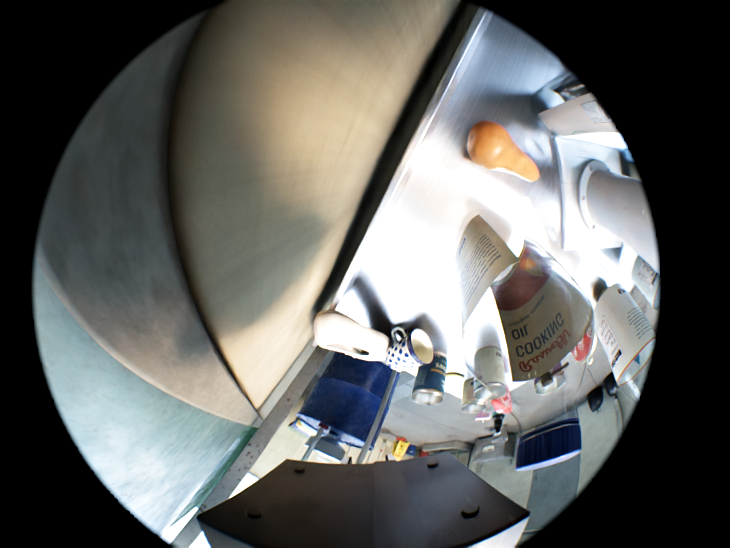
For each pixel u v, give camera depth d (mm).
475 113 146
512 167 141
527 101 86
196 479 171
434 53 98
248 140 58
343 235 299
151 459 54
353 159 160
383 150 214
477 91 121
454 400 1880
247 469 309
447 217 256
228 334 134
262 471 2527
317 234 199
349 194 212
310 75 52
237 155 59
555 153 109
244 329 158
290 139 79
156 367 54
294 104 62
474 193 217
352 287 414
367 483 58
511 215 204
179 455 102
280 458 2908
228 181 65
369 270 372
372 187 282
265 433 410
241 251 102
